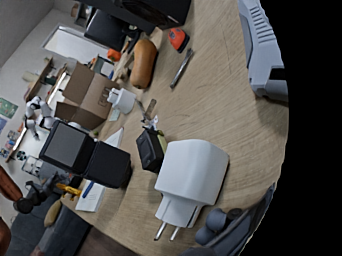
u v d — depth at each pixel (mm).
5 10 2570
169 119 227
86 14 4317
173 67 269
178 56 259
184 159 97
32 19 3752
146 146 187
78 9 3850
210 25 162
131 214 201
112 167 260
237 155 80
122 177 256
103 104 676
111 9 512
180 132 186
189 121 175
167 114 238
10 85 3448
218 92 132
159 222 139
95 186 390
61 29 4381
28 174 2871
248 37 59
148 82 356
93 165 258
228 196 71
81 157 271
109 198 299
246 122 79
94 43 4325
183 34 232
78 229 1843
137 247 143
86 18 4048
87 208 357
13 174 2838
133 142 325
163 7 258
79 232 1828
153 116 286
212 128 128
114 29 662
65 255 1684
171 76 267
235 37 102
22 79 3529
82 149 266
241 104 90
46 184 720
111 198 291
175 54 274
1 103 3283
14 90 3417
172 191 94
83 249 1672
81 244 1815
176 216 87
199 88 173
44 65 3717
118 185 250
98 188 364
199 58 187
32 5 3348
